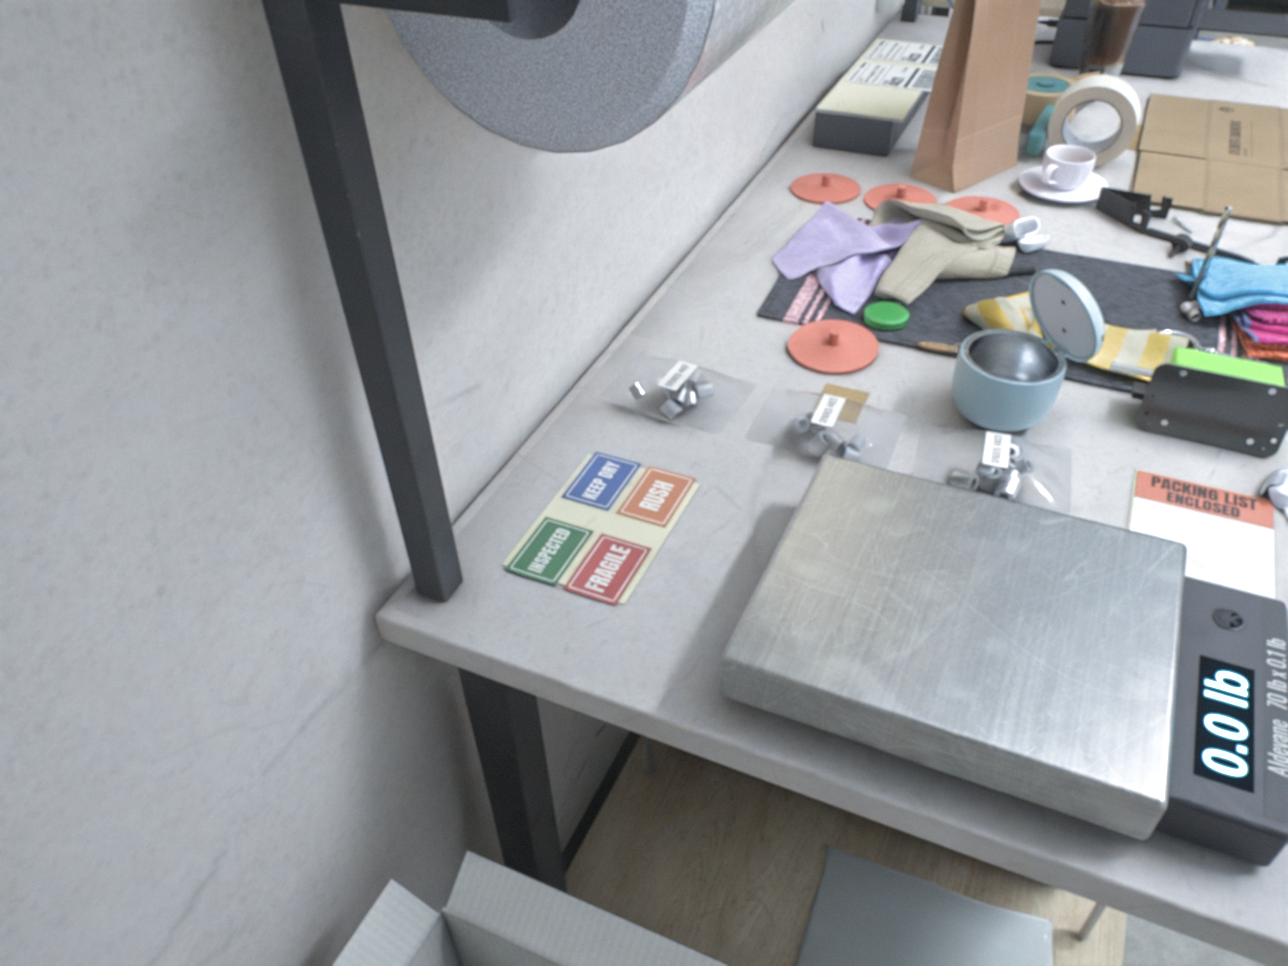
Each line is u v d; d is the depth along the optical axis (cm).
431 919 87.4
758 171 152.0
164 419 59.3
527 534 90.7
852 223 128.4
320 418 72.5
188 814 70.7
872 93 155.4
